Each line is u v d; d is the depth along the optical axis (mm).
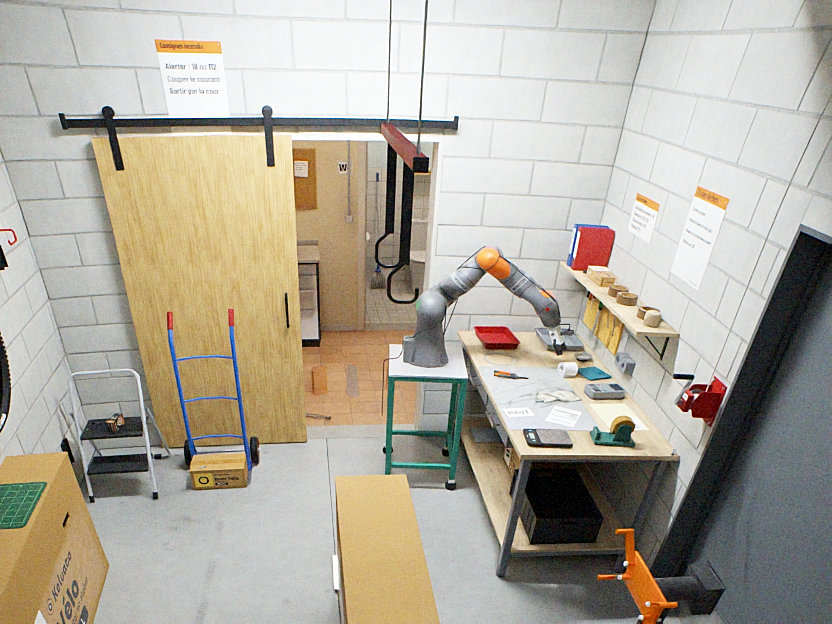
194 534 3872
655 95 2806
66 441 3938
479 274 3281
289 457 4475
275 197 3270
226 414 4363
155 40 2717
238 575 3629
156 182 3145
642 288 3185
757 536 2733
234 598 3503
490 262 3131
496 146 3181
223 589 3549
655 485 3210
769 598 2680
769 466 2601
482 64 2883
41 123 2921
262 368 4114
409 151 1234
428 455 4533
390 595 2384
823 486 2291
